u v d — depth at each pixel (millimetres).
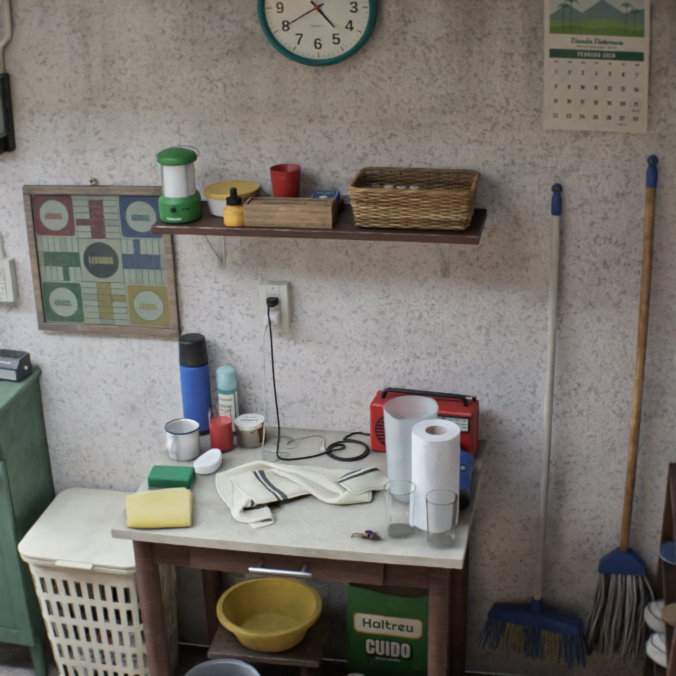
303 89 2904
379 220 2780
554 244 2893
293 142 2959
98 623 3192
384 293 3061
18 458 3250
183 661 3535
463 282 3008
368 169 2915
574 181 2855
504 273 2978
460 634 3308
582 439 3102
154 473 2970
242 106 2950
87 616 3189
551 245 2900
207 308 3176
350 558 2695
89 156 3080
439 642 2777
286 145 2966
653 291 2916
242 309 3157
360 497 2871
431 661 2802
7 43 3006
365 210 2774
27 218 3154
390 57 2832
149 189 3053
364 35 2786
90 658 3262
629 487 3076
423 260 3007
